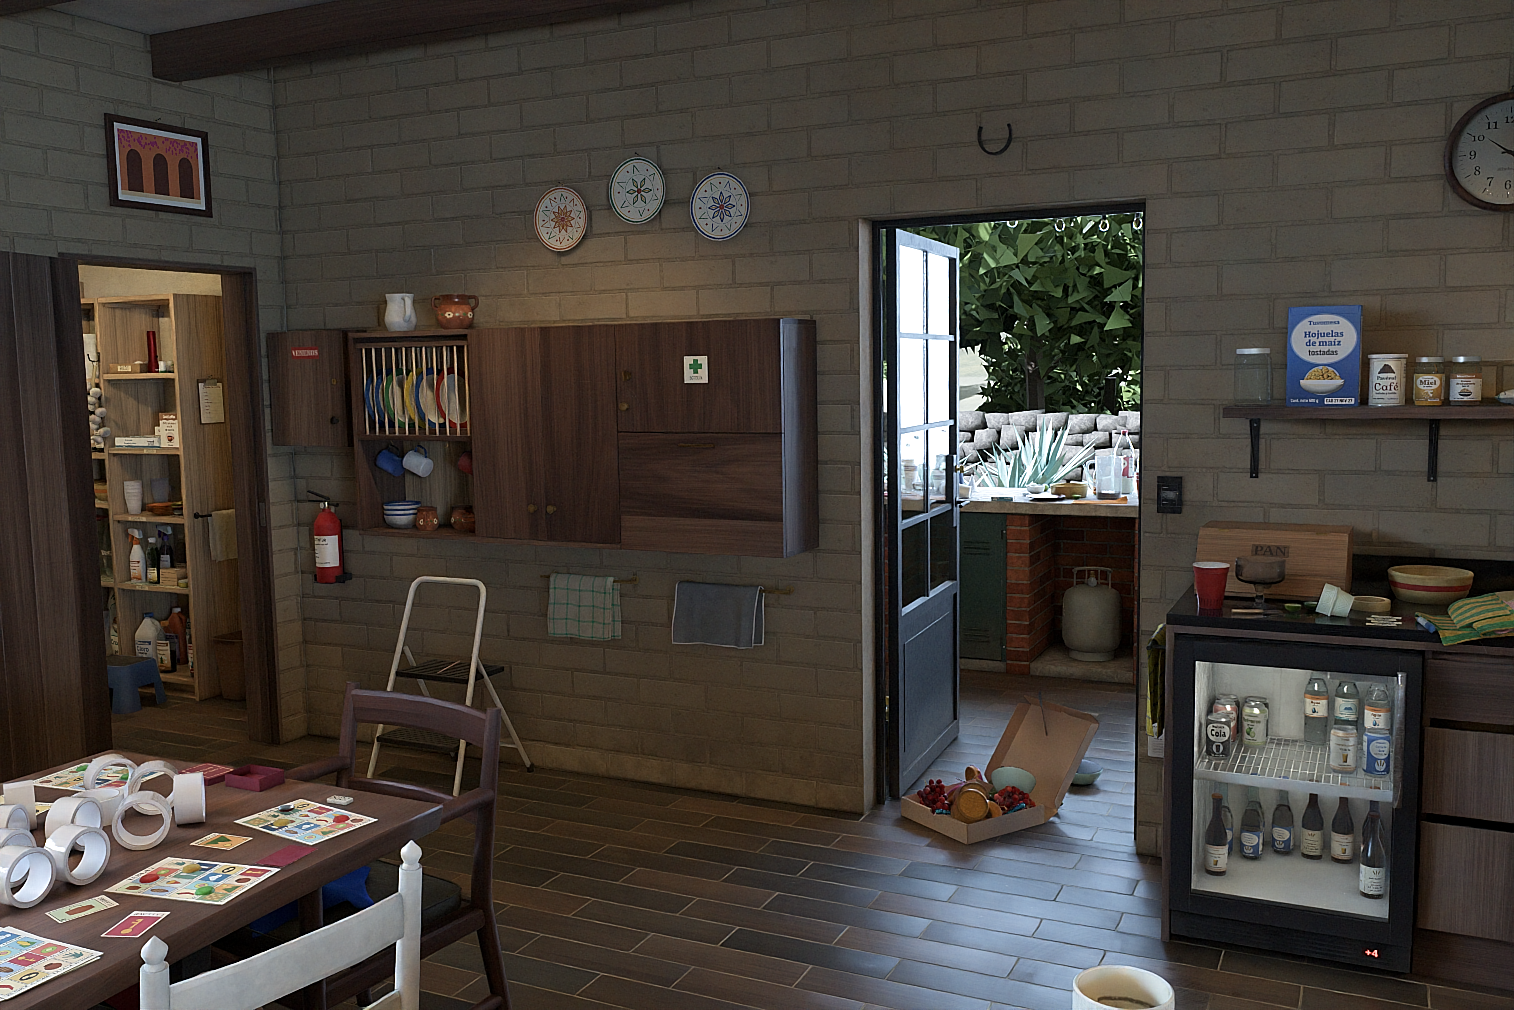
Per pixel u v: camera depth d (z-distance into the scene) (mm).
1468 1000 3216
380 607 5507
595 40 4766
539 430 4692
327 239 5423
